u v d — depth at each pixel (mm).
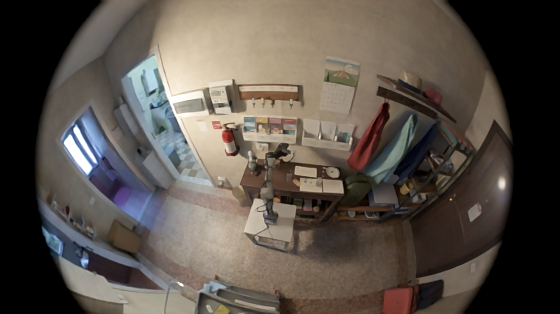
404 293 601
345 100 881
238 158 1584
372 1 254
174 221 1781
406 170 1047
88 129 786
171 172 2185
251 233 1103
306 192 1229
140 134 1528
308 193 1233
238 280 1298
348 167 1398
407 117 799
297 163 1462
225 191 2180
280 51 710
